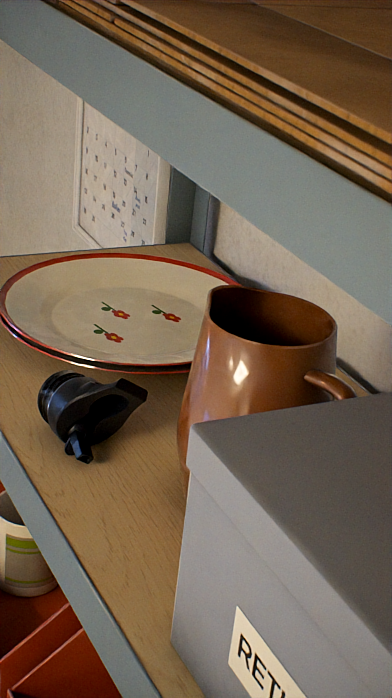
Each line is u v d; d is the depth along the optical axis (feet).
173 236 4.221
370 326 3.383
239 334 2.684
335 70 1.515
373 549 1.717
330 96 1.353
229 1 1.994
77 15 2.111
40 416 2.960
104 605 2.294
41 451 2.805
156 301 3.611
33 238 6.203
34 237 6.185
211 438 1.965
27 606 3.931
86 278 3.679
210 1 1.971
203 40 1.605
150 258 3.814
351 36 1.803
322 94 1.357
